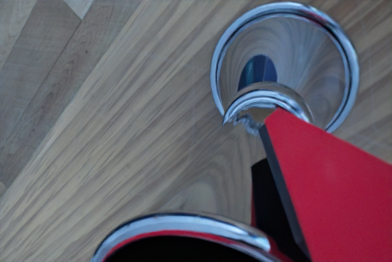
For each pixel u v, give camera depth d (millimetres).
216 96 146
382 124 130
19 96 1676
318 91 113
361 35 122
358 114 132
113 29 1366
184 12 141
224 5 135
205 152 84
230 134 88
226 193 65
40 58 1546
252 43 123
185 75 151
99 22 1376
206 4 137
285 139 65
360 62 125
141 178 182
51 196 212
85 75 1493
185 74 151
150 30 150
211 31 140
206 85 150
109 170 187
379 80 125
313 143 57
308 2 124
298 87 110
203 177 71
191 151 165
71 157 194
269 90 105
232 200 63
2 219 239
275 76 111
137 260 81
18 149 1817
